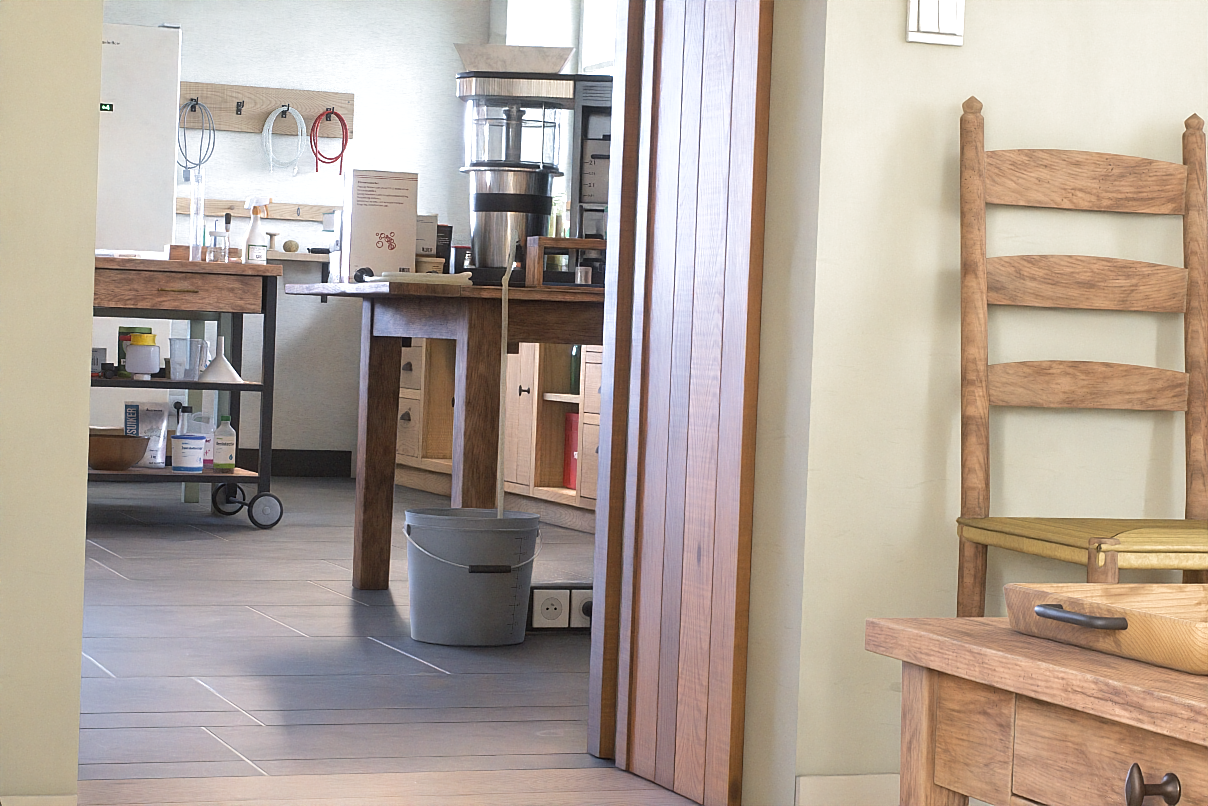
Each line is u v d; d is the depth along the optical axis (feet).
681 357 12.534
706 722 12.133
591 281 20.282
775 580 11.623
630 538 13.057
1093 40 11.758
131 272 27.135
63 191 10.146
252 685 15.647
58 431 10.177
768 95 11.808
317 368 37.574
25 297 10.111
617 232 13.360
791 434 11.505
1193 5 11.938
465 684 16.062
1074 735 6.832
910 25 11.395
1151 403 11.692
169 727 13.906
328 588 21.636
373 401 21.556
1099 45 11.770
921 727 7.555
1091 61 11.759
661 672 12.667
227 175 36.992
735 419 11.908
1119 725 6.629
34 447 10.147
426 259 20.359
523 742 13.867
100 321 34.346
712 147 12.245
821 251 11.318
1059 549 10.366
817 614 11.382
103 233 34.313
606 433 13.432
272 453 37.348
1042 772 6.979
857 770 11.483
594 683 13.500
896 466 11.490
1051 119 11.697
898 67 11.414
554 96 20.261
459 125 38.188
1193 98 11.958
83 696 14.920
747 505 11.853
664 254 12.774
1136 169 11.743
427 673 16.508
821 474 11.361
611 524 13.380
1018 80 11.630
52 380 10.161
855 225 11.371
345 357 37.716
